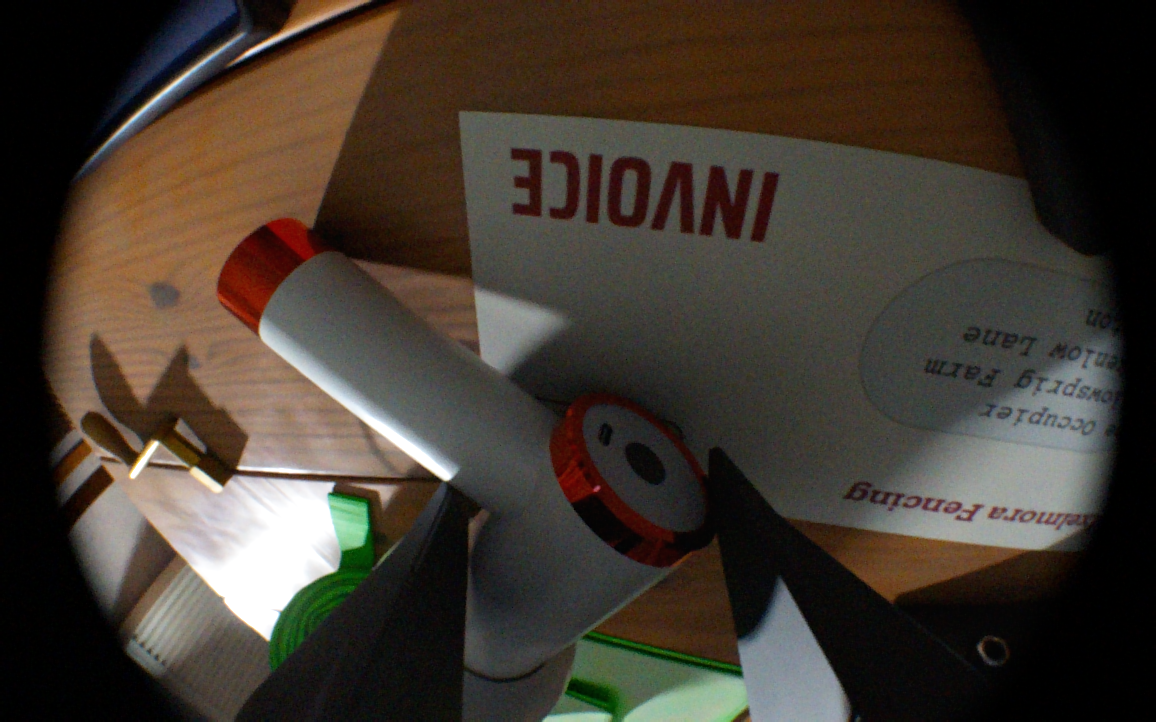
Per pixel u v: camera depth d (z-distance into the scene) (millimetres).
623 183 101
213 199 126
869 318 106
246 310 104
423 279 127
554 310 123
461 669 108
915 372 111
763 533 92
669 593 187
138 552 1221
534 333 128
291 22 95
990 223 89
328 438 176
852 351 111
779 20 80
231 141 115
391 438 111
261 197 122
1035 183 79
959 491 127
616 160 99
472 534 125
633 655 216
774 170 94
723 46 84
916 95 81
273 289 102
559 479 101
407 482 182
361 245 125
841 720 61
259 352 157
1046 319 96
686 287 111
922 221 92
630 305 117
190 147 118
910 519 138
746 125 91
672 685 229
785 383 120
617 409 125
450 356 111
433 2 89
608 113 95
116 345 177
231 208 126
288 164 115
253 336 154
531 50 91
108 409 210
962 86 78
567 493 99
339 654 73
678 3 81
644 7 83
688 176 98
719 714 242
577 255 113
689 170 97
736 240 103
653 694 241
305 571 252
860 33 78
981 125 80
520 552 107
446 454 107
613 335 123
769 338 114
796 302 108
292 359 108
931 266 96
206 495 230
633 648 218
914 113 83
